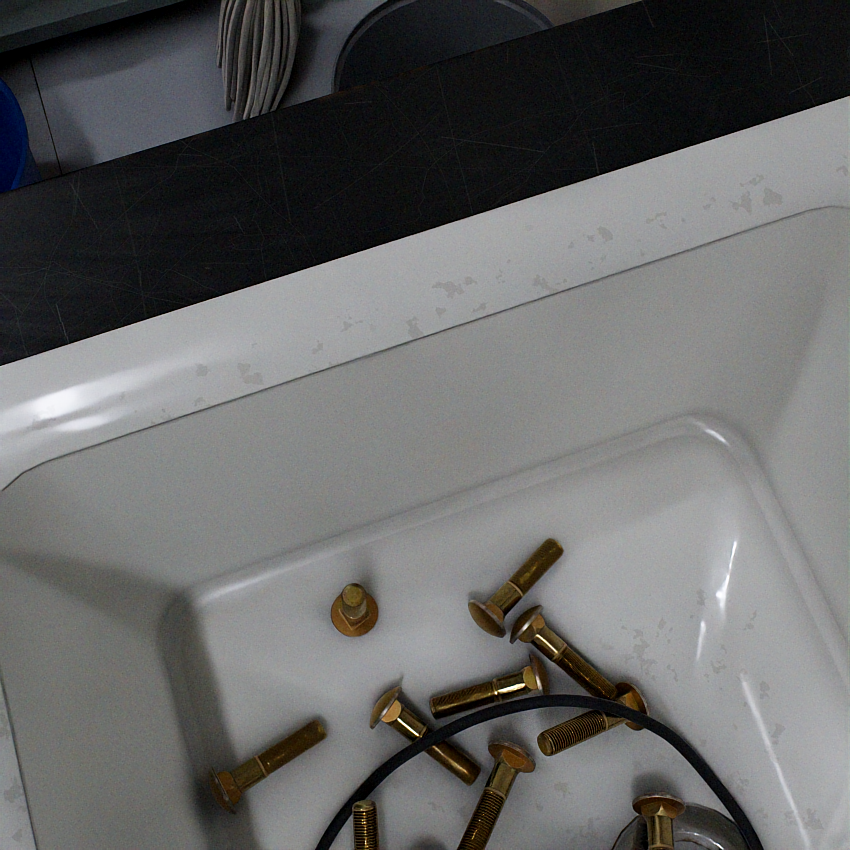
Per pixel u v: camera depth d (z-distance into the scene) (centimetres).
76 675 37.2
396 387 37.4
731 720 48.5
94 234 36.0
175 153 37.1
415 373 36.9
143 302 35.1
